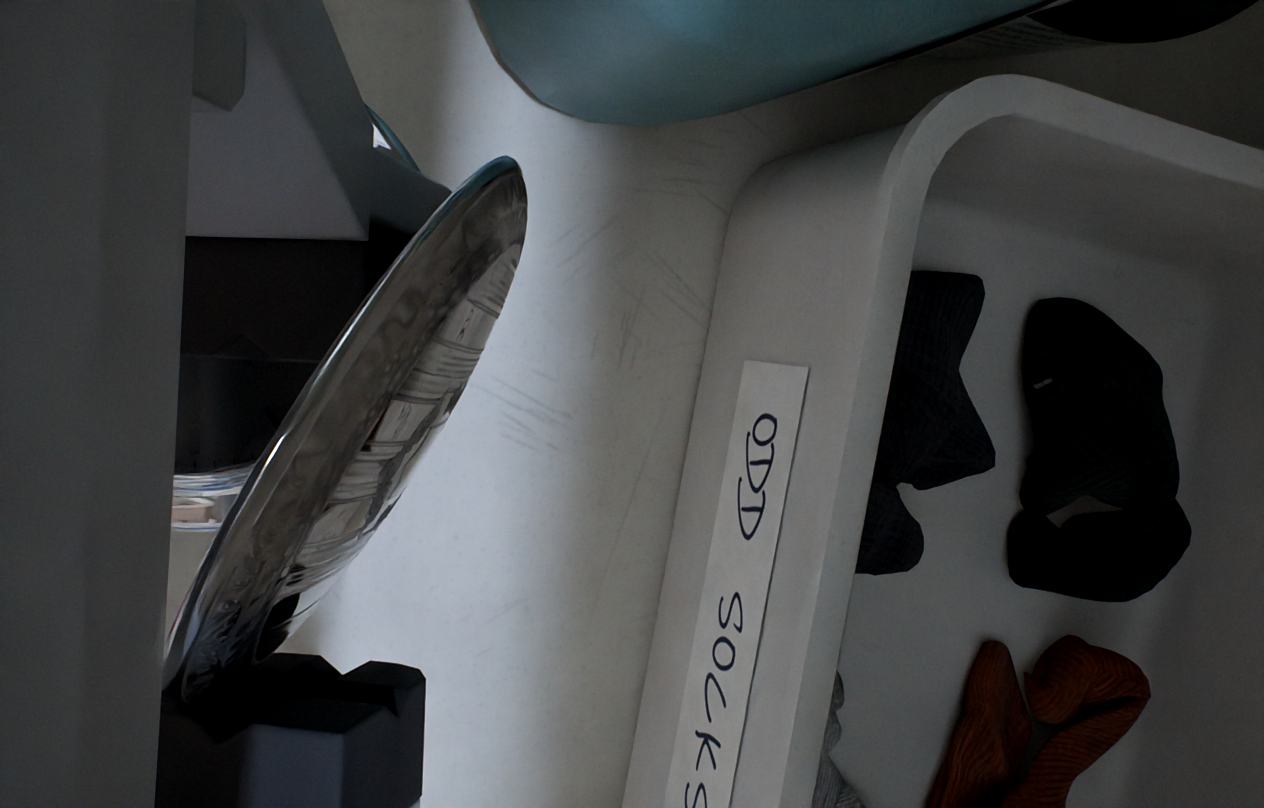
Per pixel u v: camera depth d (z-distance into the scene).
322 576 0.070
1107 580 0.253
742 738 0.191
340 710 0.074
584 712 0.237
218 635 0.061
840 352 0.181
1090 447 0.249
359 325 0.057
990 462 0.232
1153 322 0.283
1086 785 0.289
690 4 0.145
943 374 0.223
